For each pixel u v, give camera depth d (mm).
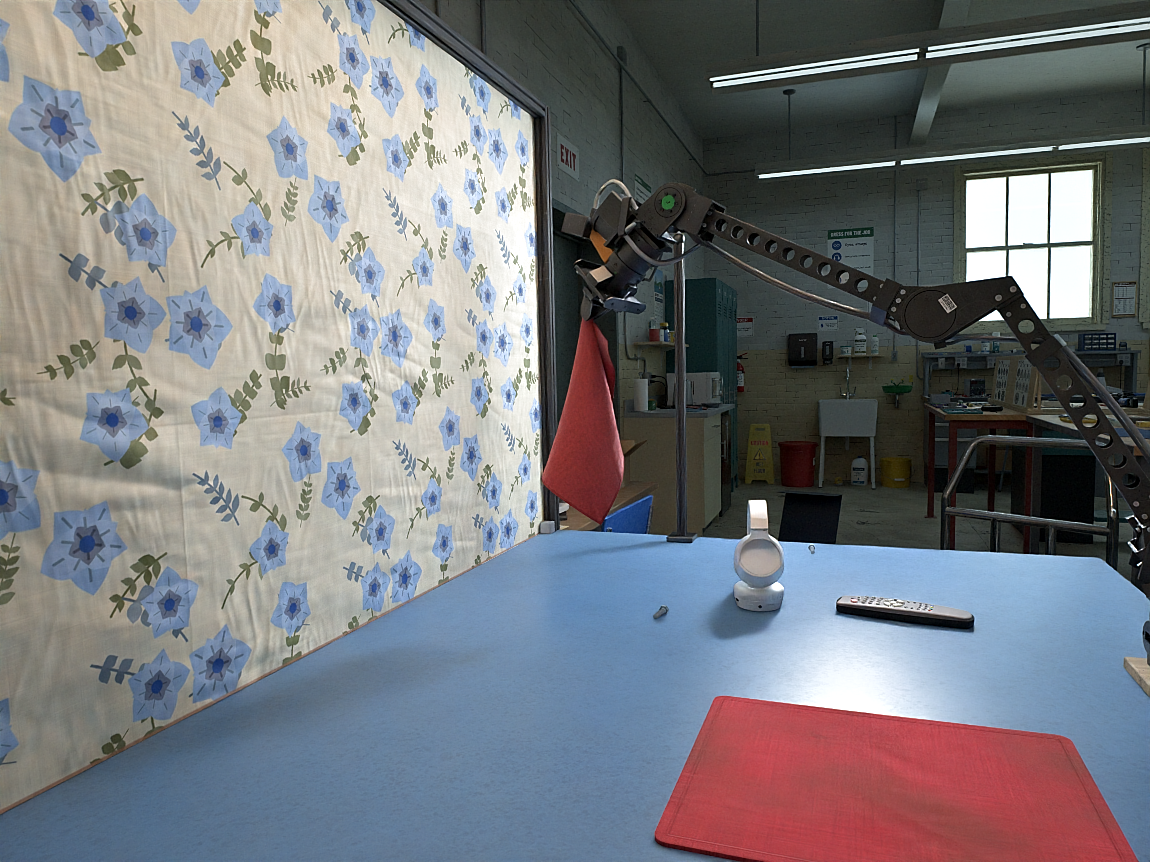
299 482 1065
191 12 882
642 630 1156
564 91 4344
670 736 819
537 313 1845
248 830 661
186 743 822
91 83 767
